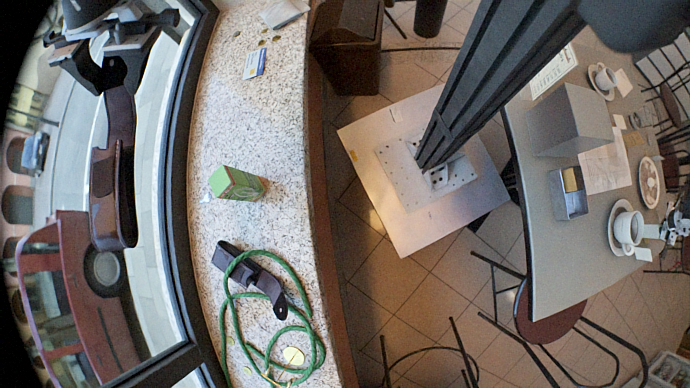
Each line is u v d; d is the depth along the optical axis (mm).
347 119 1157
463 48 187
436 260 1115
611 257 382
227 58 400
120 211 105
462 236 1121
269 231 377
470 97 232
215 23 408
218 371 340
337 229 1110
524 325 646
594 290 378
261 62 395
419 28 1260
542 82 353
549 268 382
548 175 385
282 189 381
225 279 322
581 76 409
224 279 322
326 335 366
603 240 384
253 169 383
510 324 1090
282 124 388
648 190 385
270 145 386
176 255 328
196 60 373
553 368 1063
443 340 1088
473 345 1084
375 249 1118
